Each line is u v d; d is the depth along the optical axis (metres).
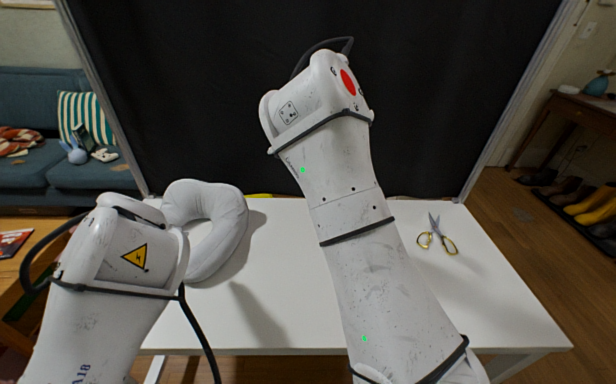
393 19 0.630
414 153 0.877
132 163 0.833
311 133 0.244
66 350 0.206
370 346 0.219
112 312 0.225
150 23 0.623
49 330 0.209
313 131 0.242
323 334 0.581
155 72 0.696
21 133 1.778
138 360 1.177
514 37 0.662
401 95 0.741
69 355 0.206
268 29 0.640
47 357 0.204
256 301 0.637
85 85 1.821
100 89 0.690
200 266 0.644
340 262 0.237
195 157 0.857
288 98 0.261
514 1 0.612
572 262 1.706
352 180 0.238
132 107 0.741
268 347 0.556
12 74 1.788
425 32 0.646
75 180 1.580
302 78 0.252
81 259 0.215
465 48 0.670
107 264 0.230
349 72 0.274
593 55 2.040
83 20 0.615
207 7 0.606
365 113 0.271
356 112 0.251
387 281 0.221
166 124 0.788
